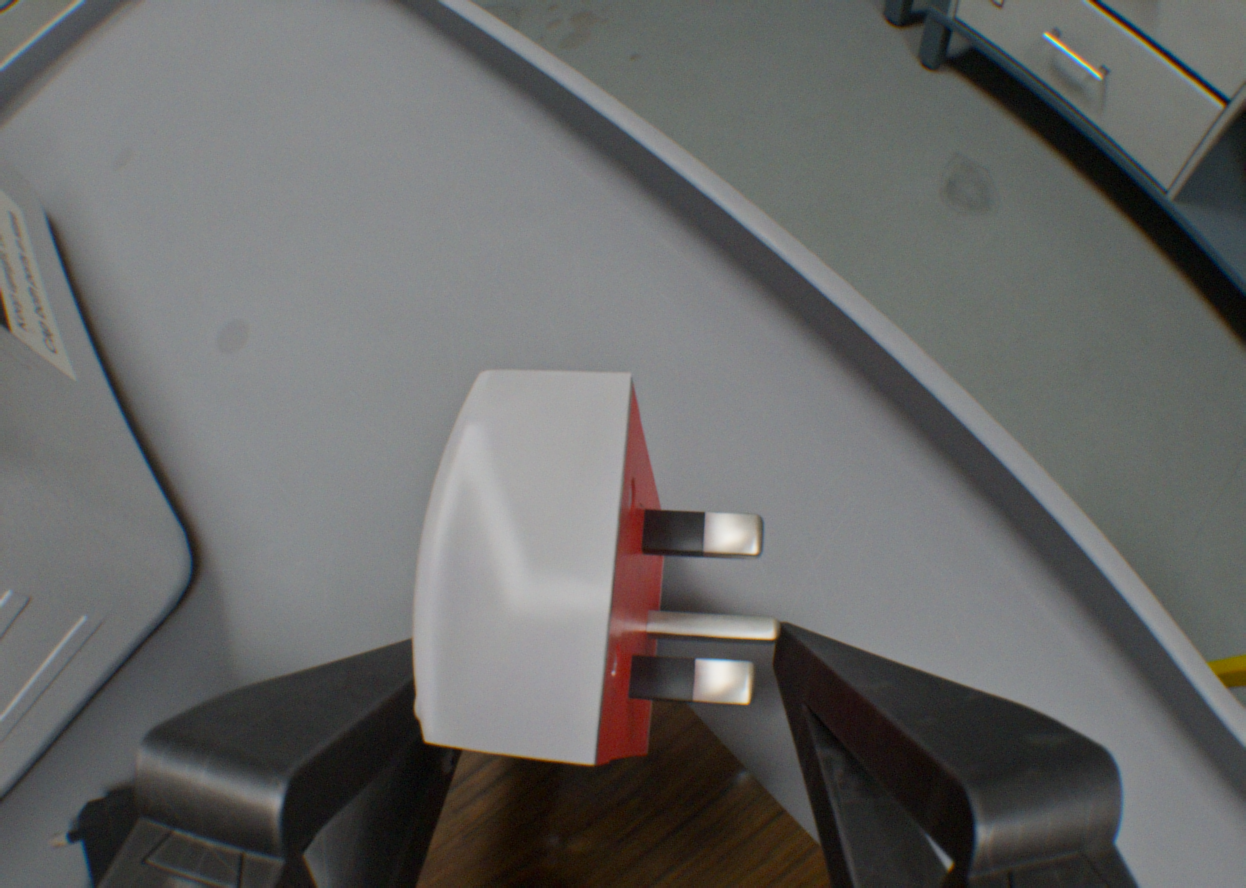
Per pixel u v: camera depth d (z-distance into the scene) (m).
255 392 0.190
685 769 0.146
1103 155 1.130
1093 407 0.978
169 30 0.264
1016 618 0.150
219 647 0.167
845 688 0.102
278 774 0.068
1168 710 0.132
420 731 0.105
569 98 0.190
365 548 0.172
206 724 0.075
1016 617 0.150
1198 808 0.126
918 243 1.099
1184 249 1.049
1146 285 1.034
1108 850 0.060
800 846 0.138
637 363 0.180
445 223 0.201
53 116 0.259
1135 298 1.028
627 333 0.183
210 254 0.209
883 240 1.106
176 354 0.198
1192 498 0.907
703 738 0.148
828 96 1.217
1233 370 0.963
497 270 0.194
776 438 0.170
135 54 0.262
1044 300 1.044
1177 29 0.716
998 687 0.145
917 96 1.203
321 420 0.185
